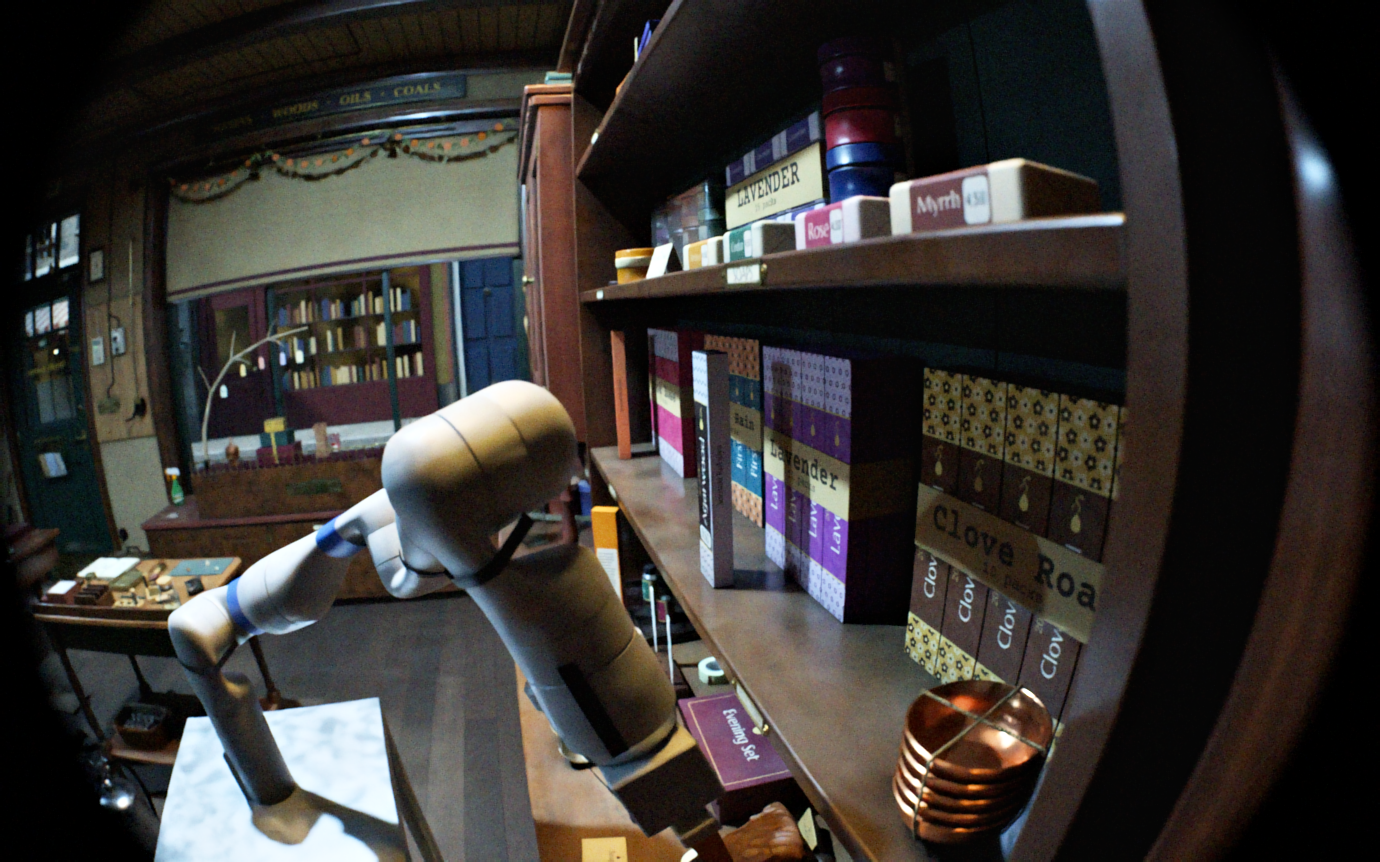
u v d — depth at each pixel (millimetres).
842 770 346
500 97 3043
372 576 2889
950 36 396
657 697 328
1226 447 120
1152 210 109
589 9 836
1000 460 360
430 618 2846
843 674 457
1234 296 112
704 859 323
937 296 485
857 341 619
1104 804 139
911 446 523
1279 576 65
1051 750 303
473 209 3265
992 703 297
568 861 567
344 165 3002
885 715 397
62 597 1059
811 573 593
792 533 630
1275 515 144
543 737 804
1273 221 118
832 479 537
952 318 470
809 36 500
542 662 306
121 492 2712
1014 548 348
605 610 320
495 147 3241
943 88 423
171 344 2854
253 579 568
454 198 3225
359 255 3124
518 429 302
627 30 937
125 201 2422
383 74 2786
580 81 1073
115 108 1947
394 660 2433
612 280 1220
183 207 2707
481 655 2529
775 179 582
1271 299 121
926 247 207
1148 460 121
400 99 2863
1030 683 329
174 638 574
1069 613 299
